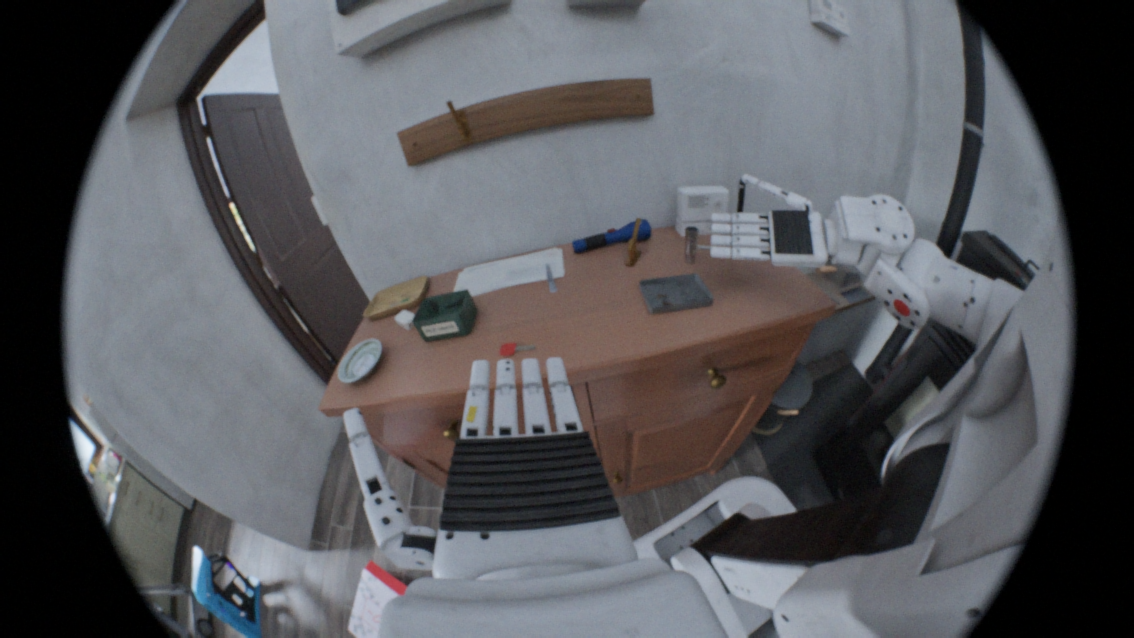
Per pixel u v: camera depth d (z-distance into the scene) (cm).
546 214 56.2
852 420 62.0
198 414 41.8
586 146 48.0
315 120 32.4
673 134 46.9
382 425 41.7
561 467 12.1
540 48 34.3
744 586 22.9
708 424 55.8
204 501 29.6
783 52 31.9
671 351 34.0
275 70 20.6
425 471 56.1
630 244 47.6
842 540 11.4
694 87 40.1
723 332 34.2
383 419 40.4
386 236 53.0
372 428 42.2
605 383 39.4
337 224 48.5
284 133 92.7
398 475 107.7
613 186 53.9
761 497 51.6
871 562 5.1
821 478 73.6
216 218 54.3
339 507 92.8
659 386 41.9
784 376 48.2
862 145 43.9
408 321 45.4
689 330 35.6
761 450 91.7
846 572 6.2
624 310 40.7
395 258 56.9
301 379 110.2
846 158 47.7
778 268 42.5
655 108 43.4
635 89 39.2
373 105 34.7
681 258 48.9
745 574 22.3
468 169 47.7
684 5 28.1
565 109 41.1
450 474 11.1
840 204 23.0
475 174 48.5
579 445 13.7
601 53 35.7
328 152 37.8
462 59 33.4
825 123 41.8
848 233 21.8
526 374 21.1
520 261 56.8
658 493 90.4
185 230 38.1
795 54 31.5
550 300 45.3
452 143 42.2
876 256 21.3
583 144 47.6
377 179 44.7
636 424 49.3
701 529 61.4
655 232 58.1
